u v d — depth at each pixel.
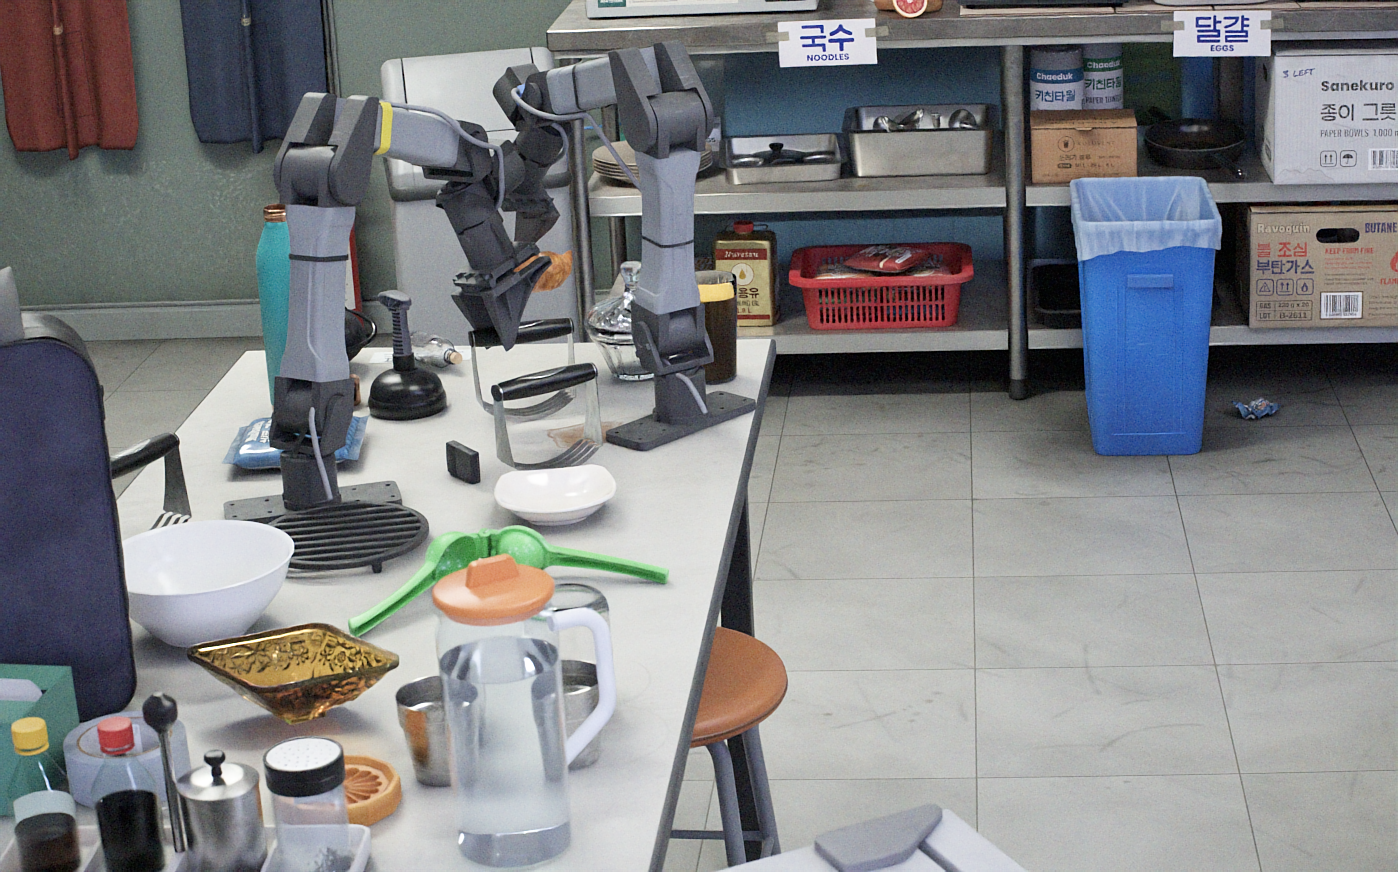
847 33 5.258
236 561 2.611
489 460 3.000
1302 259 5.327
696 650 2.445
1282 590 4.434
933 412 5.461
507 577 2.009
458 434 3.097
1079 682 4.122
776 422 5.450
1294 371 5.604
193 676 2.441
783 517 4.908
